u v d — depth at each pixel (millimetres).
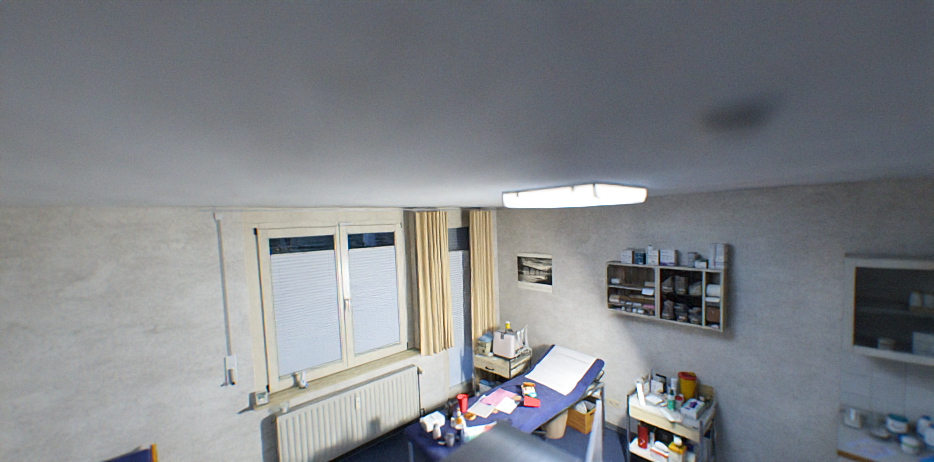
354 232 3584
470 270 4720
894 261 2063
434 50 355
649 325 3454
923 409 2220
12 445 2078
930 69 449
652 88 483
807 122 701
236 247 2821
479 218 4492
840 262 2451
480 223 4492
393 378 3698
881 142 947
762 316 2793
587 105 547
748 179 1915
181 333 2599
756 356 2840
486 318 4633
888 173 1844
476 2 279
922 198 2169
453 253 4510
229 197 1932
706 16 310
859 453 2058
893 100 575
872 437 2197
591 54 375
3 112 490
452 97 491
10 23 286
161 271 2514
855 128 769
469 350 4754
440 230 4040
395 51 354
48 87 412
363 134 677
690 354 3200
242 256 2851
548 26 317
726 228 2929
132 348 2421
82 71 374
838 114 649
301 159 908
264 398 2925
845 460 2091
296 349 3240
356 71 397
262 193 1771
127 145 699
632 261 3393
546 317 4387
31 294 2114
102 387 2327
